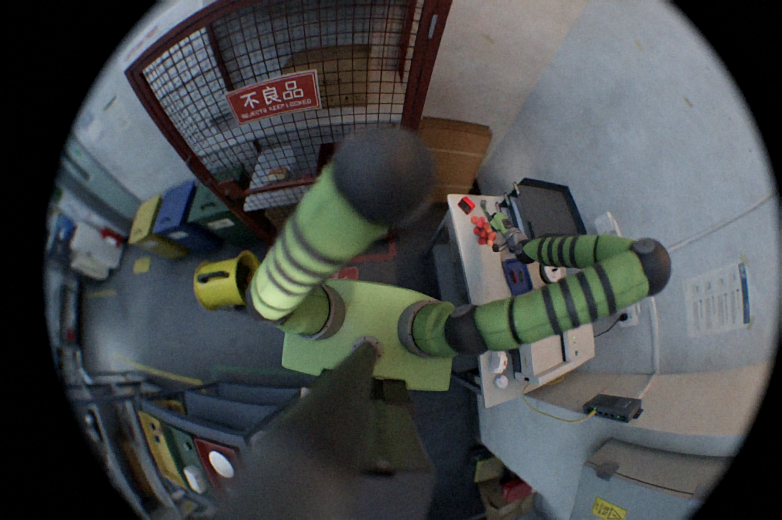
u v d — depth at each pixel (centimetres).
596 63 39.1
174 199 80.7
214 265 97.3
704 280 22.6
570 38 42.0
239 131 51.0
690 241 27.4
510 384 72.5
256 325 124.9
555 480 45.3
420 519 13.3
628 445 23.0
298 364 52.8
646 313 48.3
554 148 86.9
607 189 62.4
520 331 33.7
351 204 17.3
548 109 80.9
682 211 29.6
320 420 7.2
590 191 72.0
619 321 59.5
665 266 17.2
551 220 77.8
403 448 20.8
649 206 43.8
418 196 17.4
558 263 44.5
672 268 36.7
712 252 18.8
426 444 121.6
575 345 63.0
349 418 9.2
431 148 126.2
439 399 133.5
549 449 55.2
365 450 19.0
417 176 16.2
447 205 178.2
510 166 128.6
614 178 57.3
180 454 25.4
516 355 71.1
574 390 63.6
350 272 148.4
